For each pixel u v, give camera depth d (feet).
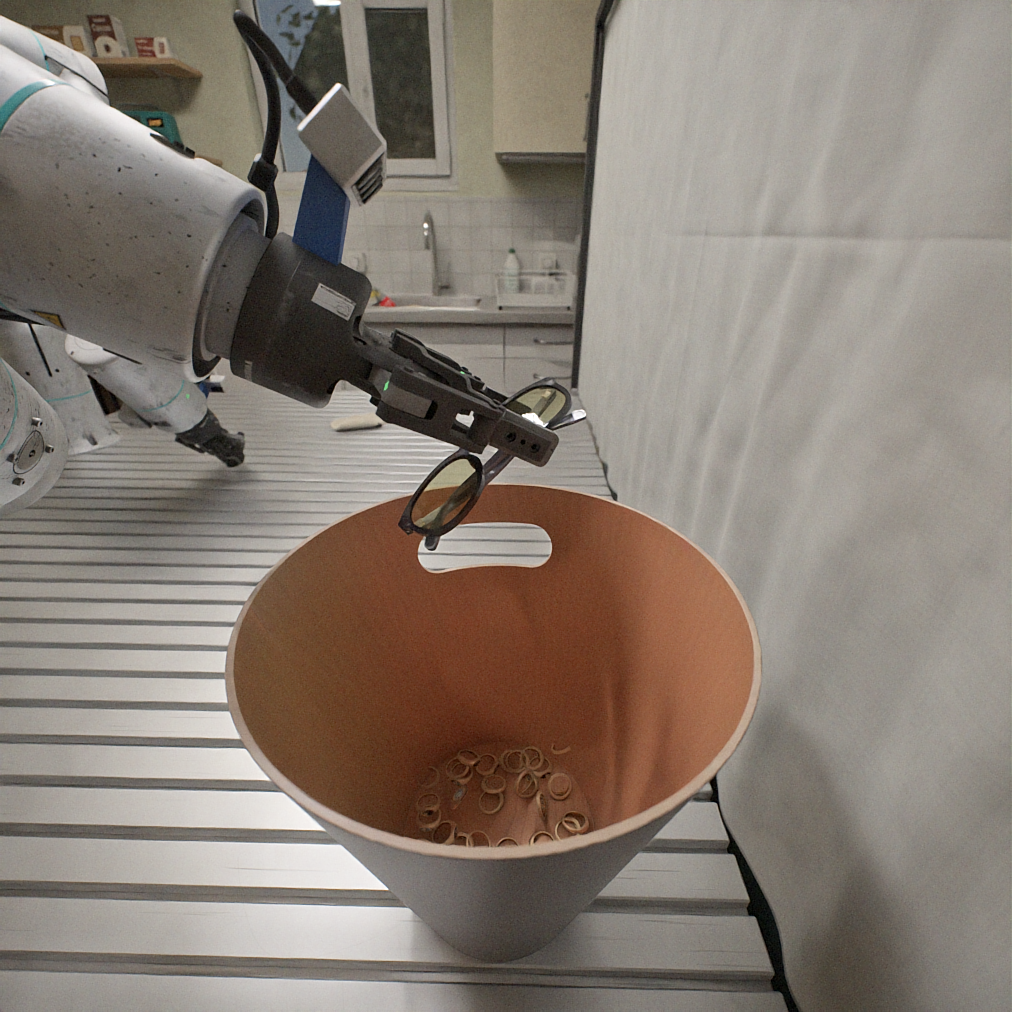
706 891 1.215
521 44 5.797
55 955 1.106
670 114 2.016
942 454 0.706
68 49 2.508
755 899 1.712
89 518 2.779
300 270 0.734
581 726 1.304
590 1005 1.034
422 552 2.510
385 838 0.502
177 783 1.464
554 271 7.449
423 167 7.447
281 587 0.910
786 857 1.112
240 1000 1.038
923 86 0.763
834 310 0.963
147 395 2.503
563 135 6.218
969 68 0.665
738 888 1.221
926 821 0.714
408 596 1.215
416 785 1.306
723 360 1.478
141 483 3.171
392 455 3.597
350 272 0.793
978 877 0.652
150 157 0.634
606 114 3.591
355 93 7.083
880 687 0.832
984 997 0.641
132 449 3.666
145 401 2.529
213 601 2.170
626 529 1.124
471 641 1.332
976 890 0.656
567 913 0.814
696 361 1.691
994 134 0.616
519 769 1.361
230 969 1.111
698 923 1.159
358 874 1.243
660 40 2.158
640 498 2.356
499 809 1.264
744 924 1.157
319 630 1.002
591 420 4.200
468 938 0.879
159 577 2.308
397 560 1.177
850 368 0.910
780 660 1.089
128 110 7.002
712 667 0.862
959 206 0.664
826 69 0.984
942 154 0.704
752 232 1.304
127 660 1.860
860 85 0.869
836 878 0.925
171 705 1.700
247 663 0.751
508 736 1.434
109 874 1.240
